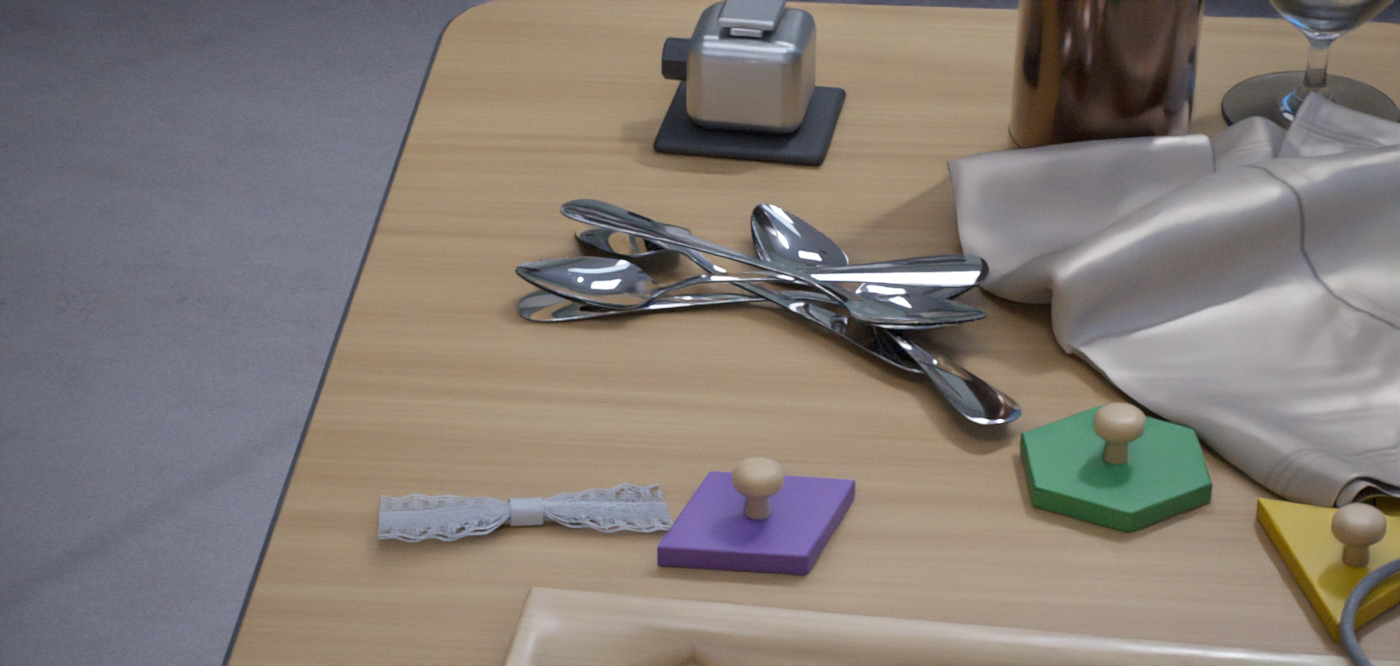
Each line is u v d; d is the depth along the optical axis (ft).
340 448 3.362
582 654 2.995
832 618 3.044
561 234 3.746
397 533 3.189
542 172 3.873
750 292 3.601
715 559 3.171
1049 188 3.719
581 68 4.108
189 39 9.292
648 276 3.625
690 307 3.608
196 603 6.969
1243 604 3.136
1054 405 3.439
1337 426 3.379
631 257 3.641
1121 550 3.213
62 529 7.203
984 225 3.696
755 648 3.004
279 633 3.090
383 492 3.294
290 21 9.395
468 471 3.327
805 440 3.379
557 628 3.029
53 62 9.164
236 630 3.104
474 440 3.376
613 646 3.005
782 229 3.719
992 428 3.400
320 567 3.182
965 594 3.148
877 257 3.704
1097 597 3.145
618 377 3.483
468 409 3.427
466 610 3.123
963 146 3.934
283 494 3.301
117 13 9.435
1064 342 3.514
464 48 4.155
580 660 2.987
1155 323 3.554
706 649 3.002
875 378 3.483
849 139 3.948
